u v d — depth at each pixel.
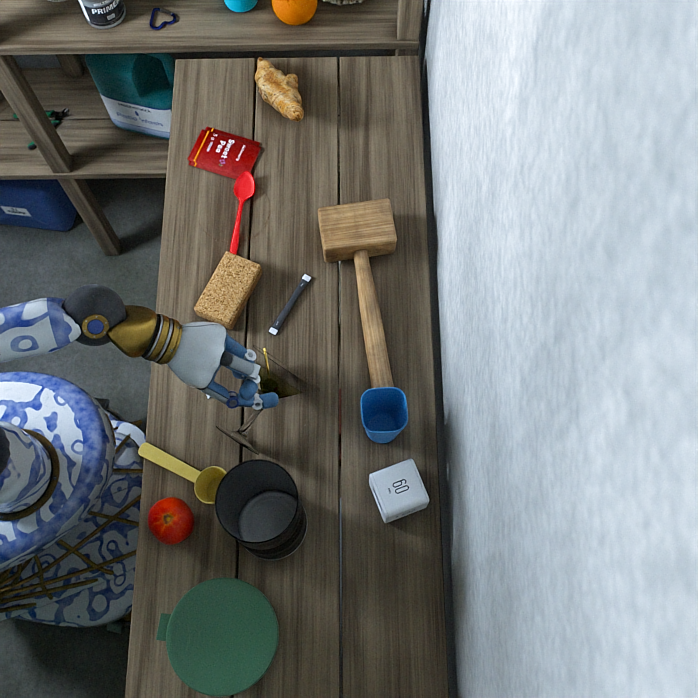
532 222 0.623
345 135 1.416
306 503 1.199
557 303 0.550
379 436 1.165
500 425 0.768
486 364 0.846
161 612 1.150
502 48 0.739
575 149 0.502
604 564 0.452
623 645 0.421
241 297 1.283
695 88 0.326
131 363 2.159
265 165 1.399
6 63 1.532
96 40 1.483
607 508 0.445
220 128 1.425
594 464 0.469
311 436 1.234
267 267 1.332
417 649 1.128
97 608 1.698
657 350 0.370
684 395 0.340
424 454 1.221
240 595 1.035
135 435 1.819
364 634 1.135
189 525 1.147
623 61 0.412
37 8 1.510
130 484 1.785
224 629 1.021
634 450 0.401
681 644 0.346
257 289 1.319
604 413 0.449
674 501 0.352
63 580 1.717
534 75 0.611
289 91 1.386
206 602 1.032
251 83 1.457
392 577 1.161
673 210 0.350
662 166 0.362
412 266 1.328
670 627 0.358
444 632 1.135
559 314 0.545
